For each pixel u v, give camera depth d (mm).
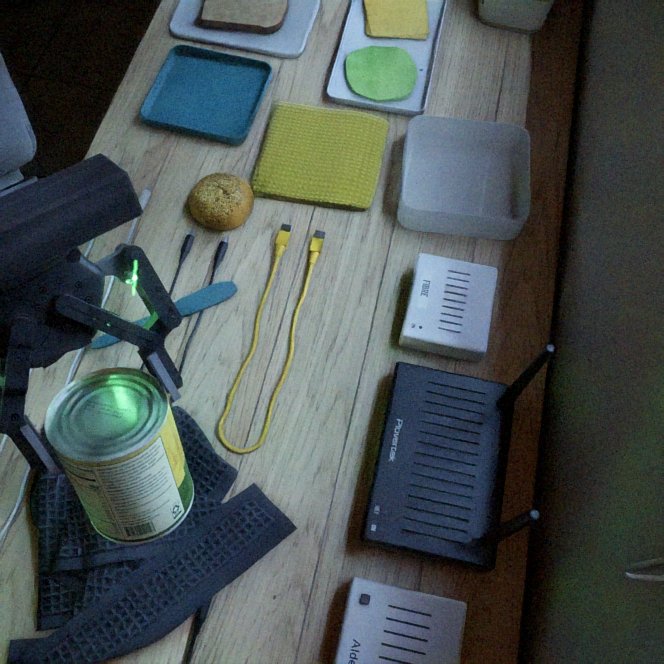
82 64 1971
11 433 404
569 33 986
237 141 872
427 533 644
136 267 419
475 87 936
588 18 988
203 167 864
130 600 626
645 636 420
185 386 738
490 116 914
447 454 677
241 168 865
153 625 619
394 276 804
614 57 797
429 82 919
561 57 965
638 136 647
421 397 702
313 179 846
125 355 751
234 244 817
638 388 515
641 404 503
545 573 631
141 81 923
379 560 667
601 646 479
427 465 673
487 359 762
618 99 742
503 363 760
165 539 657
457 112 916
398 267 810
